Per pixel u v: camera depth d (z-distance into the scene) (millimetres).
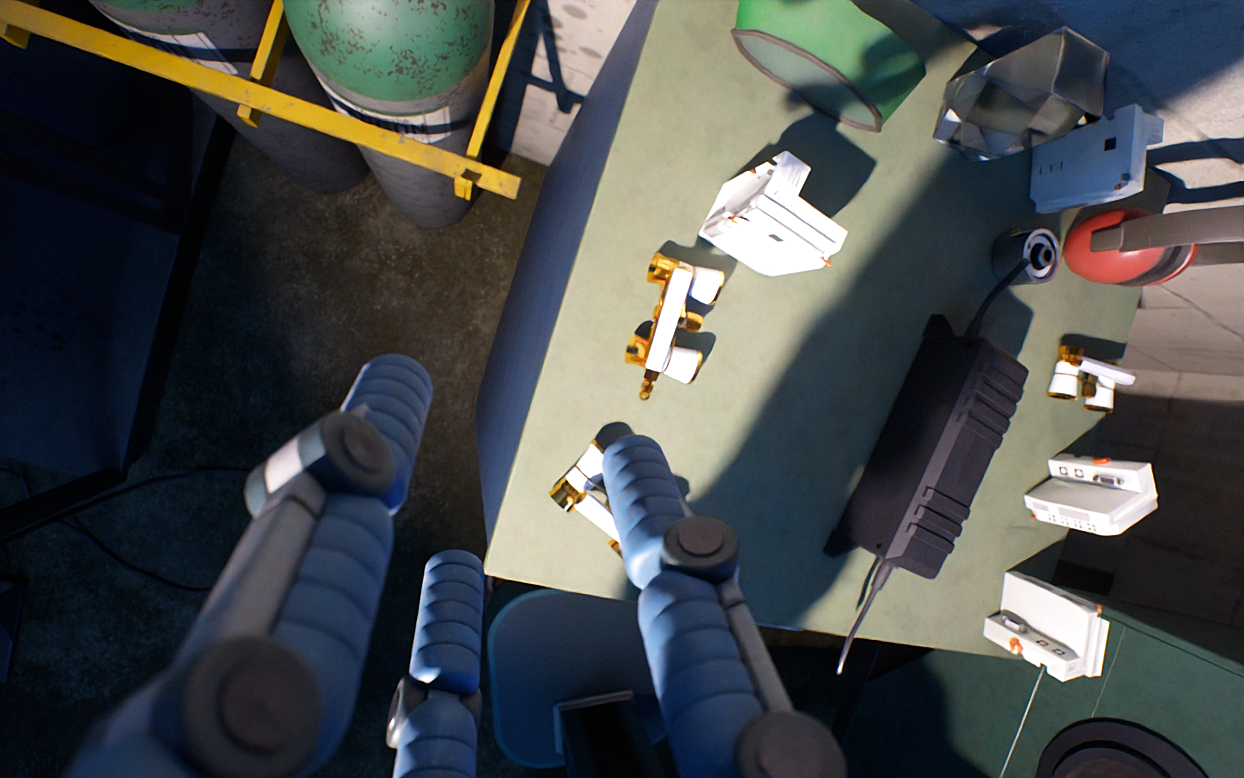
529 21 737
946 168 512
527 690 1192
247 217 1166
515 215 1320
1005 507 583
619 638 1235
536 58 833
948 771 787
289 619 61
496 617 1156
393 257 1259
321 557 69
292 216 1191
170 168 1009
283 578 64
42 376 989
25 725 1150
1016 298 553
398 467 93
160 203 1011
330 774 1353
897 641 564
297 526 70
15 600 1091
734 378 477
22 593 1109
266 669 51
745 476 491
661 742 1600
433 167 604
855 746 959
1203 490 1204
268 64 560
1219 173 582
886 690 937
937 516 452
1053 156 515
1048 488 579
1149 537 1282
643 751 1070
